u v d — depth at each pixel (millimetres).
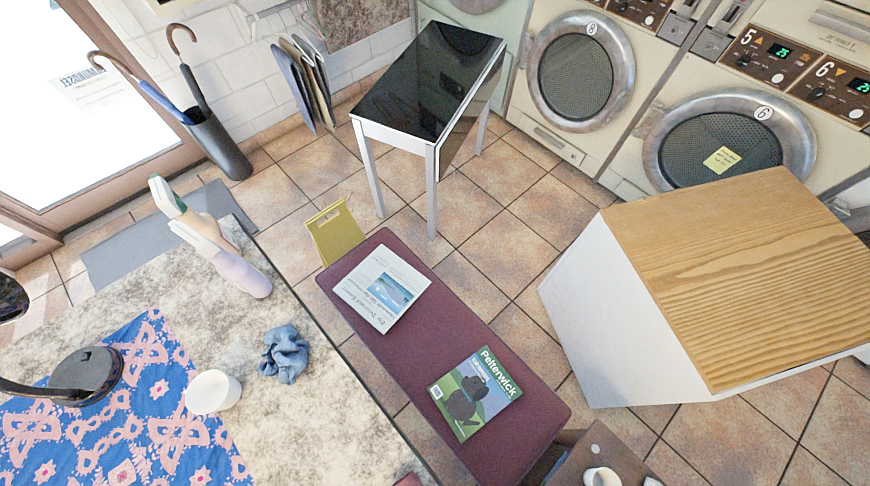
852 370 1609
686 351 895
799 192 1140
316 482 638
